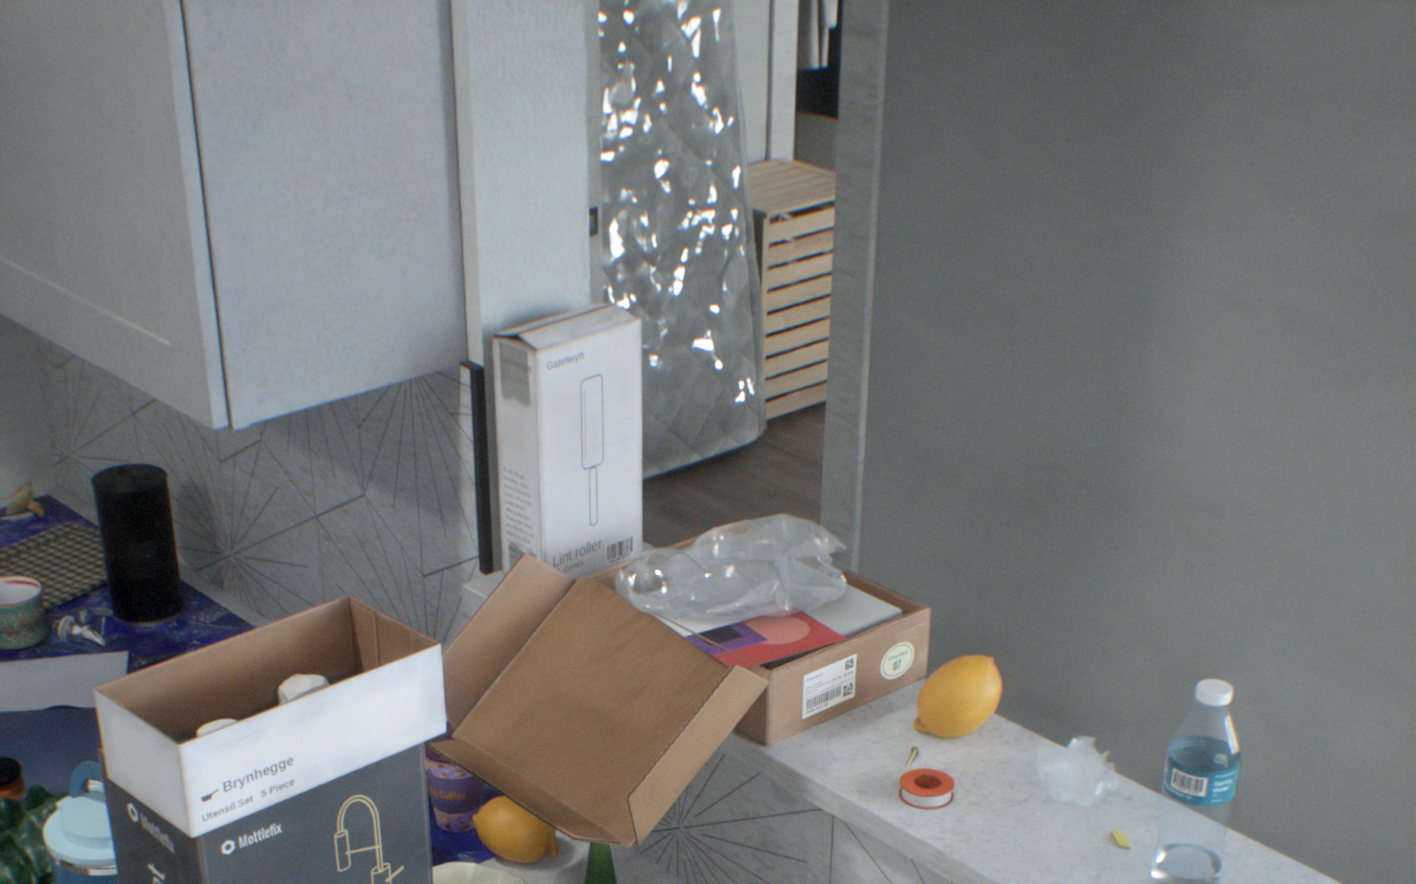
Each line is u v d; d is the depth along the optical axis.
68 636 2.968
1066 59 3.264
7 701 2.844
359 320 2.344
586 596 2.354
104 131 2.243
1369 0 2.861
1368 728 3.280
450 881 2.446
